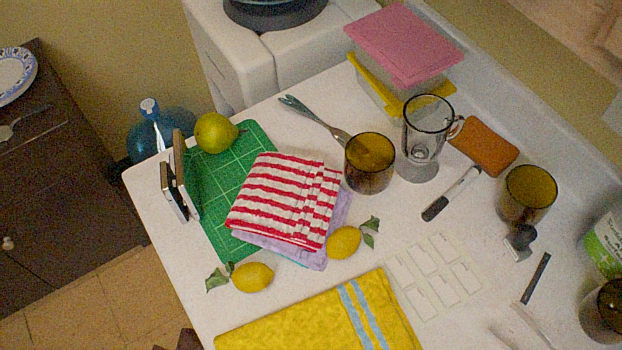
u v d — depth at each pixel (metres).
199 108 1.891
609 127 0.641
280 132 0.850
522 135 0.787
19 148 1.093
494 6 0.726
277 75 0.929
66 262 1.526
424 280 0.689
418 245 0.717
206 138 0.778
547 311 0.652
